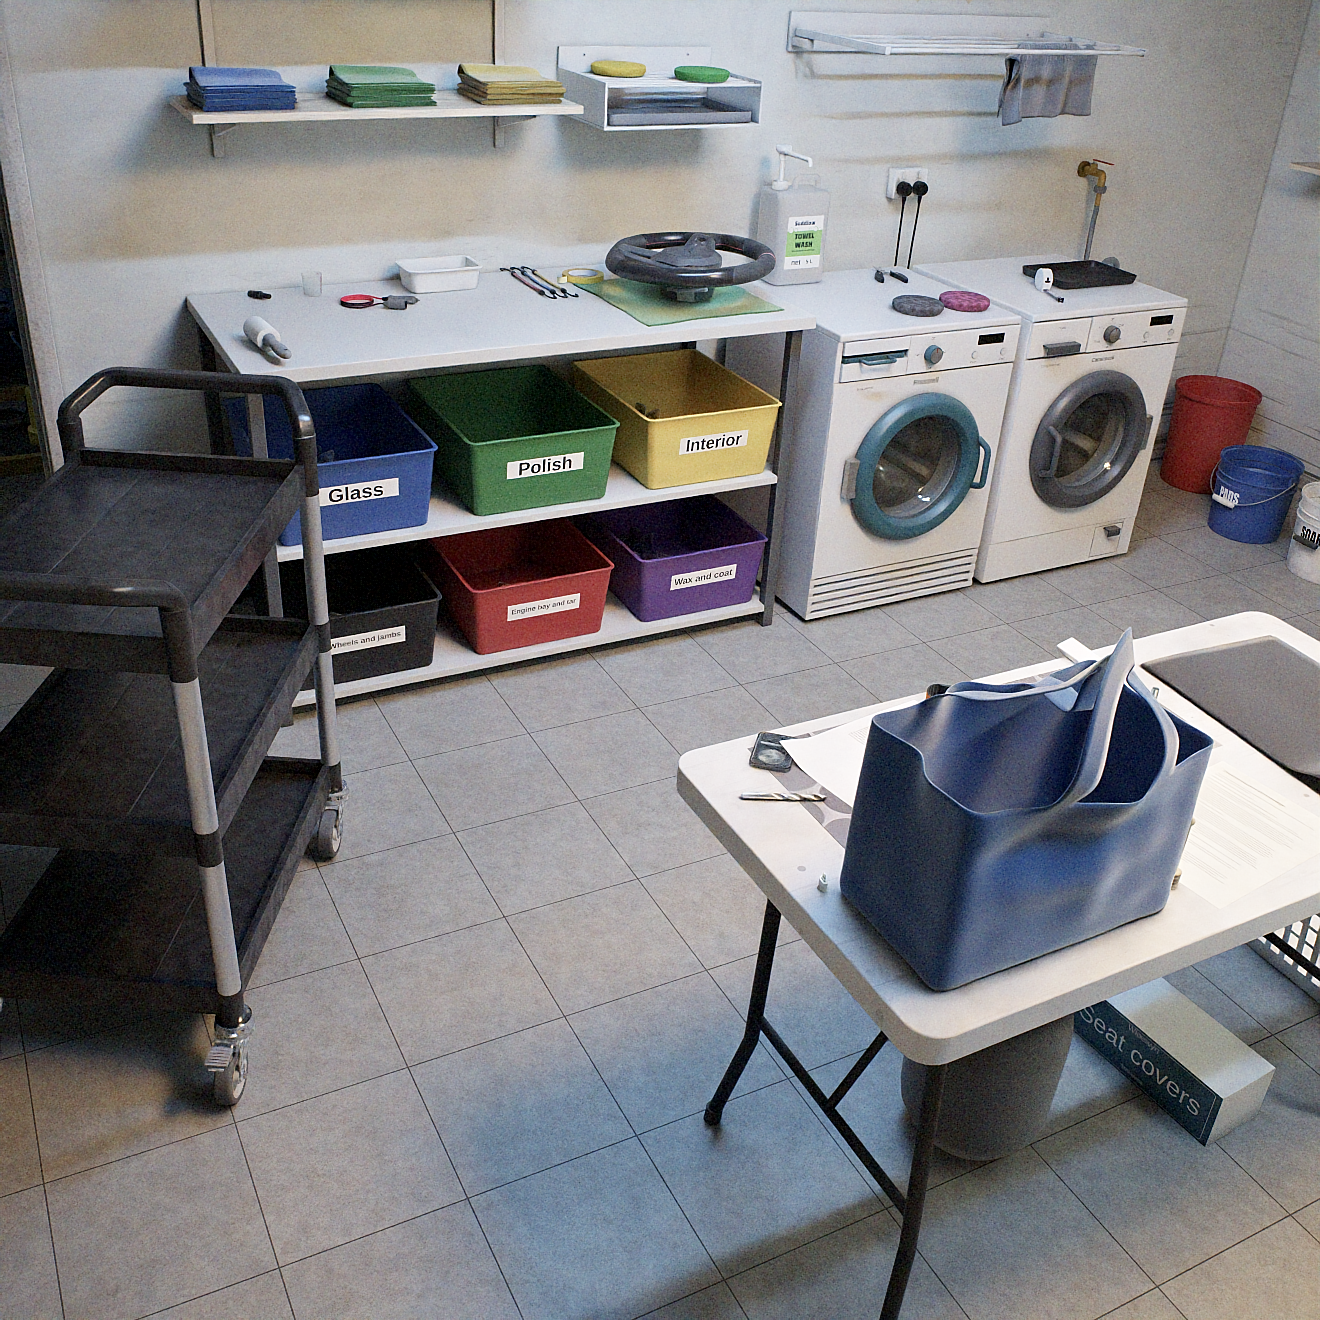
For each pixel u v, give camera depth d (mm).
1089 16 4076
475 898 2757
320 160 3247
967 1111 2140
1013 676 2179
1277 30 4446
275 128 3166
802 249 3776
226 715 2379
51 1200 2081
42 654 1912
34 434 4661
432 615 3325
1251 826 1853
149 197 3109
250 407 2854
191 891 2467
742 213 3847
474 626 3423
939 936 1504
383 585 3721
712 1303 1993
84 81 2937
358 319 3149
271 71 3008
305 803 2667
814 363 3550
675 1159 2218
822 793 1868
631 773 3171
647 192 3681
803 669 3634
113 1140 2186
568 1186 2161
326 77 3165
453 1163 2187
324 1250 2035
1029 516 4059
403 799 3035
